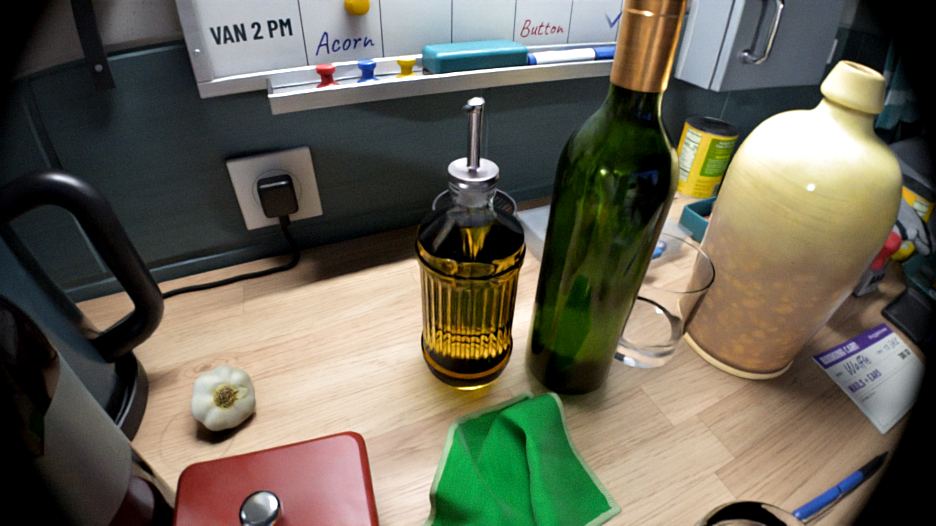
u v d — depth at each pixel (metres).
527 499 0.271
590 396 0.345
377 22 0.383
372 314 0.417
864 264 0.265
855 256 0.258
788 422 0.318
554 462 0.284
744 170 0.298
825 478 0.276
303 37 0.365
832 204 0.248
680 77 0.574
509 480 0.281
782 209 0.270
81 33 0.294
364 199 0.502
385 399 0.341
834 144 0.249
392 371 0.363
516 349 0.384
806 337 0.317
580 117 0.561
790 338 0.315
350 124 0.443
